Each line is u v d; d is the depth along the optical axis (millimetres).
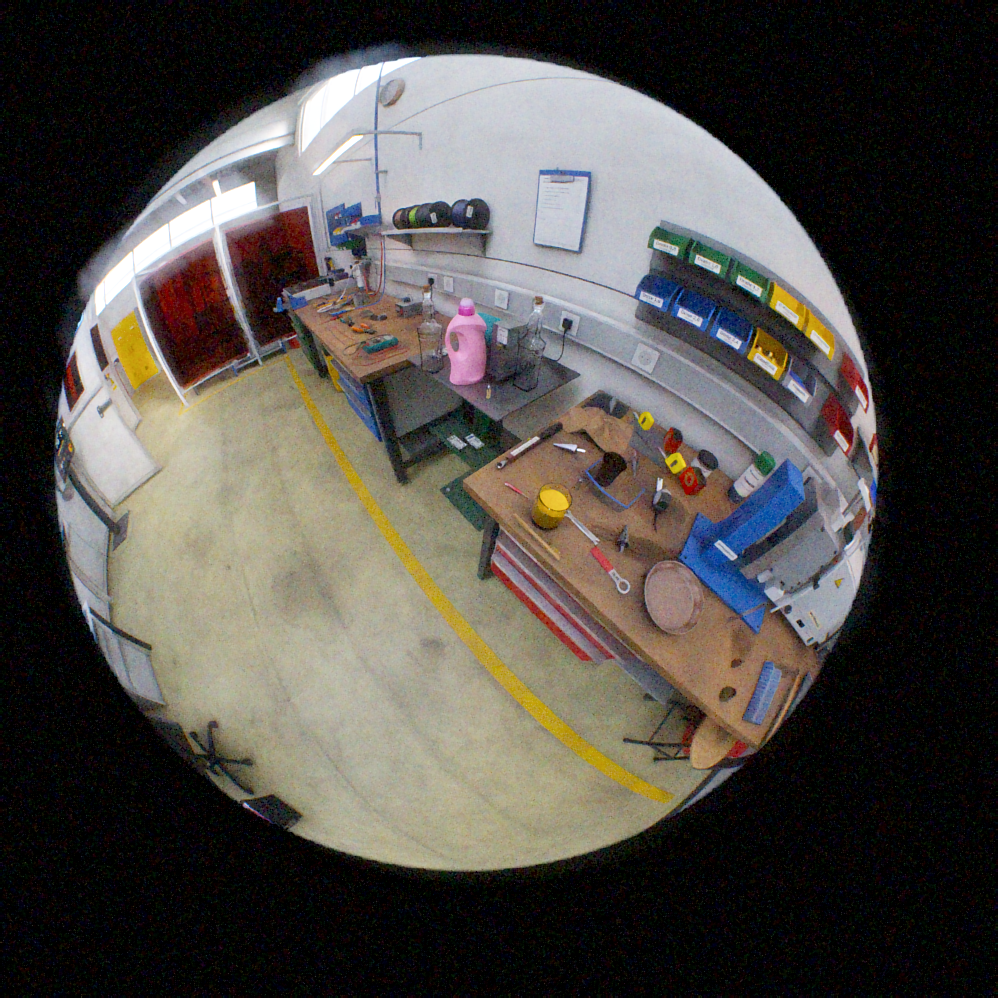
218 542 1390
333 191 1753
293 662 996
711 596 457
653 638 419
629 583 508
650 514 626
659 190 422
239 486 1720
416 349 1221
